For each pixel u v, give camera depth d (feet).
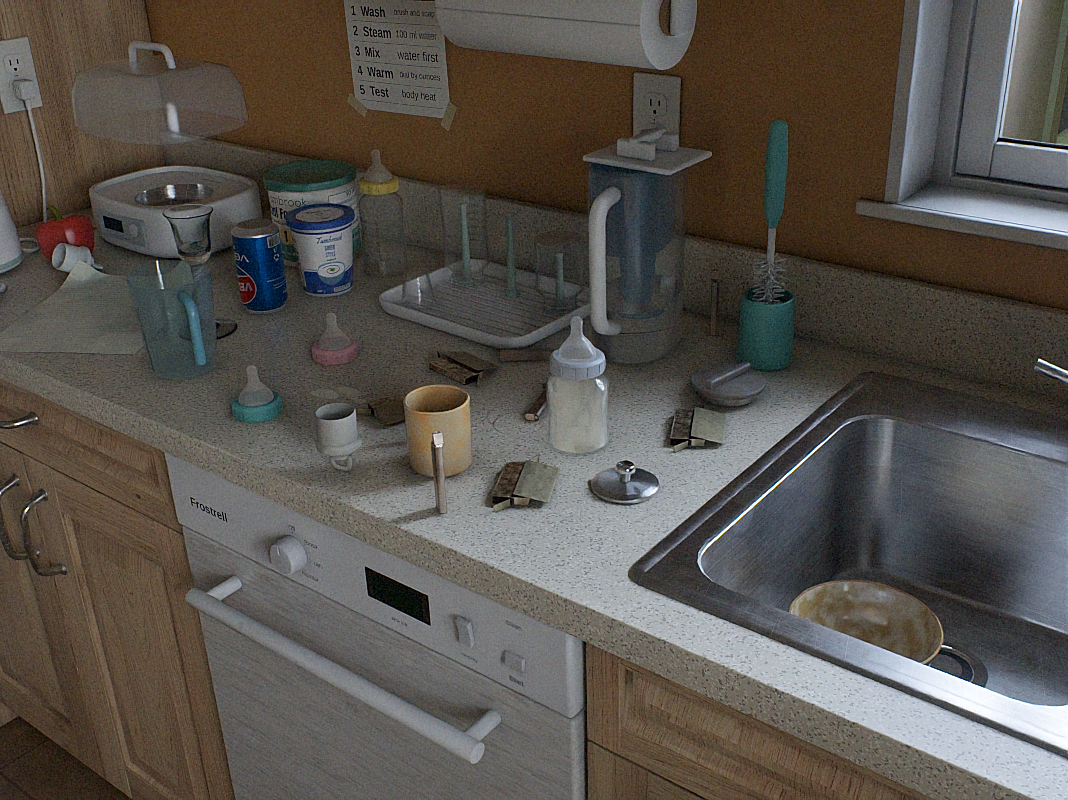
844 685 2.970
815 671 3.021
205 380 4.714
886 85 4.346
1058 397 4.319
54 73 6.529
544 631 3.551
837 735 2.897
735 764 3.364
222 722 5.190
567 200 5.477
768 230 4.473
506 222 5.217
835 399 4.358
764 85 4.647
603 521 3.689
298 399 4.533
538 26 4.182
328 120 6.277
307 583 4.288
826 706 2.904
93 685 6.047
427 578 3.819
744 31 4.614
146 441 4.498
